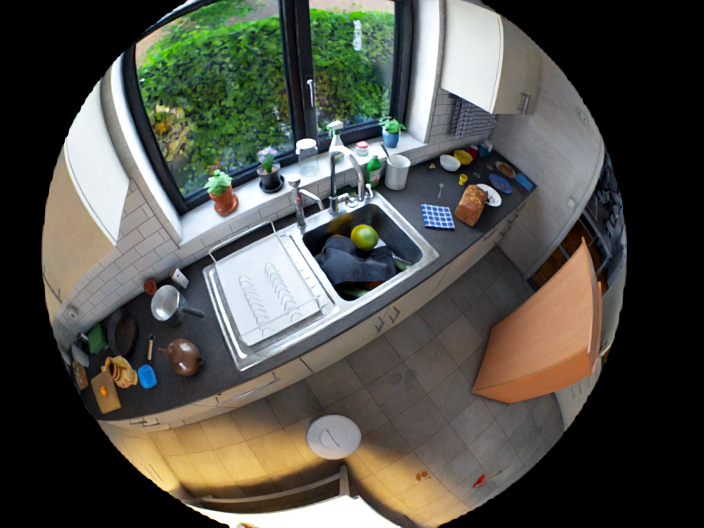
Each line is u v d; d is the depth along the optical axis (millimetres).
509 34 372
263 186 1074
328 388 1503
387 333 1725
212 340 820
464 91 868
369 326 1173
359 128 1200
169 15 193
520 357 991
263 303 910
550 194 1296
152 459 734
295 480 1051
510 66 577
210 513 322
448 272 1349
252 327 854
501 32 379
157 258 875
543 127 1046
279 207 1107
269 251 1047
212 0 282
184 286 937
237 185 1088
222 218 976
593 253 2009
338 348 1190
